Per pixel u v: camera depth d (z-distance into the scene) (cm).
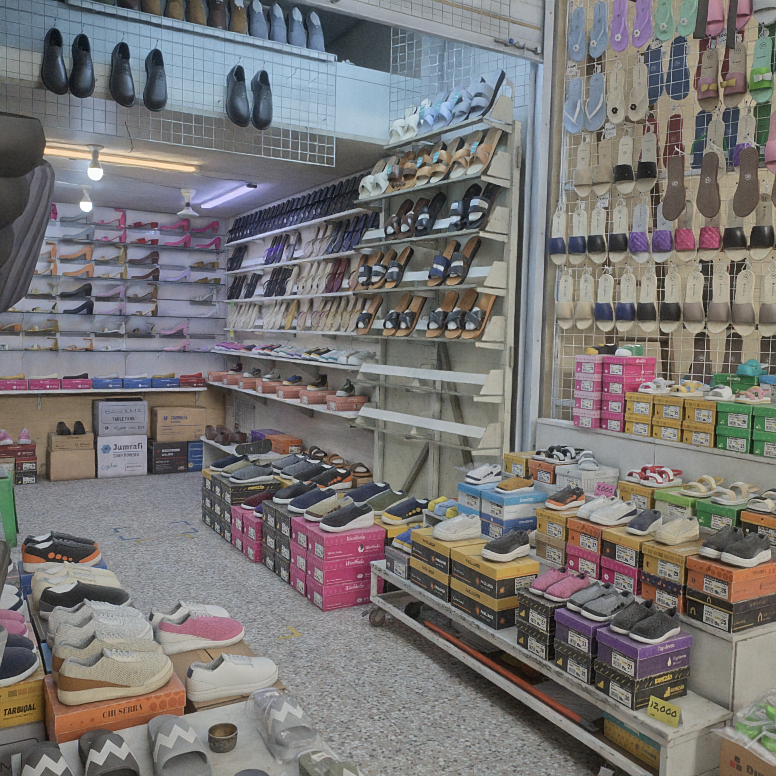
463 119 361.0
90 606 212.6
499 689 286.5
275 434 588.8
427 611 364.3
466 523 306.6
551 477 317.0
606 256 336.6
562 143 351.8
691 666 229.9
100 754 153.2
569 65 347.1
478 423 388.7
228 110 362.0
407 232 401.8
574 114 344.9
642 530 253.1
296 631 336.2
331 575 361.2
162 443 679.3
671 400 289.5
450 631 340.7
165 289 703.4
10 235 40.8
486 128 373.9
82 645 192.1
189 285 714.0
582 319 344.5
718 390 276.7
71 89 326.7
